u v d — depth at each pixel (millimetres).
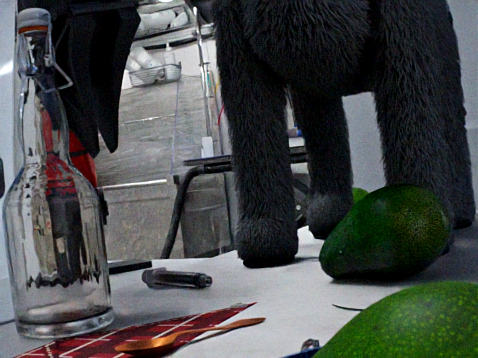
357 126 1654
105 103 561
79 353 378
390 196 492
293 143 3562
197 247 3339
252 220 675
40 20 449
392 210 483
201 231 3393
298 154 2922
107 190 3359
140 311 498
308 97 859
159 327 432
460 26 1568
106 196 3372
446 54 796
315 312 431
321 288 516
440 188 620
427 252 481
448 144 829
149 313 487
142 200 3286
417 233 475
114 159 3992
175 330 418
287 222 687
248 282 587
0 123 2042
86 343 403
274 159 687
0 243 2043
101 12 512
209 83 3635
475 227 809
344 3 594
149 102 3866
